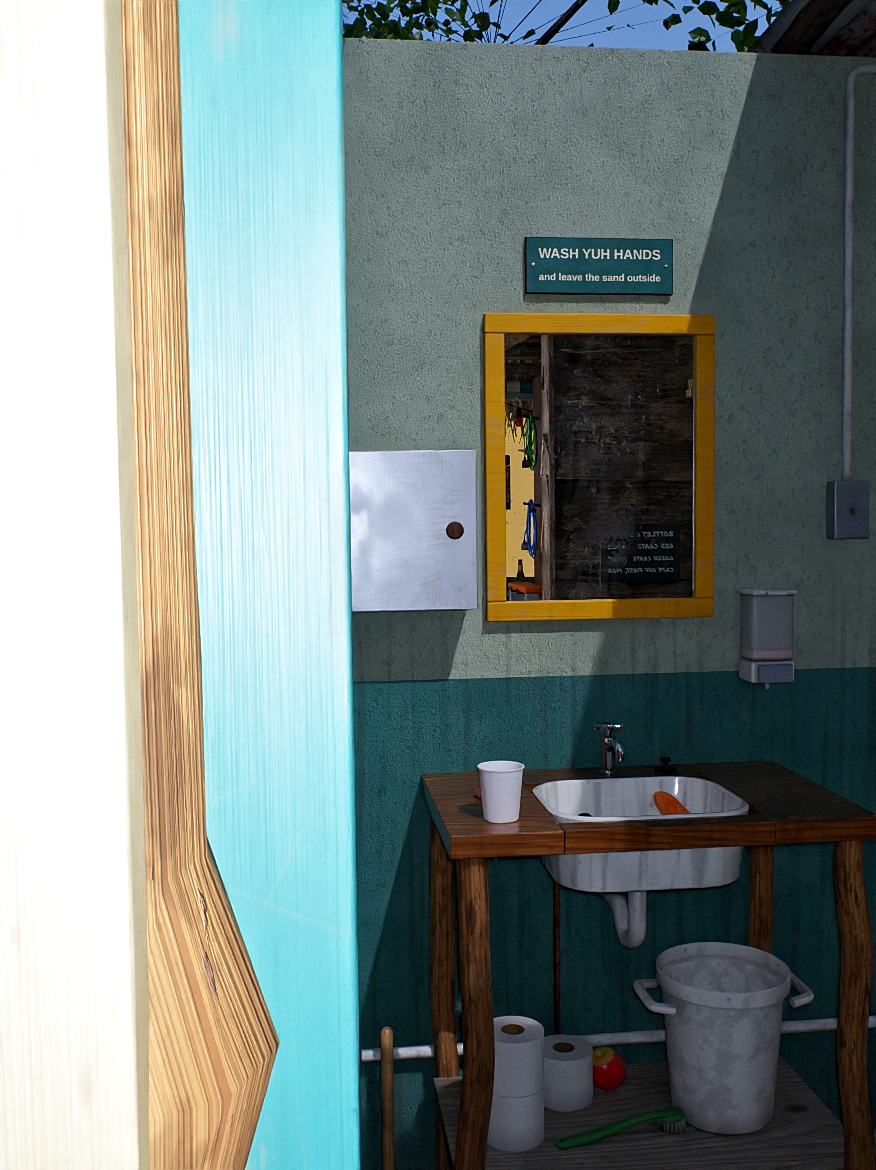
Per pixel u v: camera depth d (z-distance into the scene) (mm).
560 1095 2133
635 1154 1988
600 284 2268
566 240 2255
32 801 223
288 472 357
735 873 1991
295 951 367
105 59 218
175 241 267
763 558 2358
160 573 257
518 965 2347
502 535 2266
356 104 2205
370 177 2217
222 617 358
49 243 217
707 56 2280
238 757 361
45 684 222
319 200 353
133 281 249
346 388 360
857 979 1958
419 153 2225
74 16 215
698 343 2289
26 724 222
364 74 2204
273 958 366
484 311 2259
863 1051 1955
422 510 2137
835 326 2345
